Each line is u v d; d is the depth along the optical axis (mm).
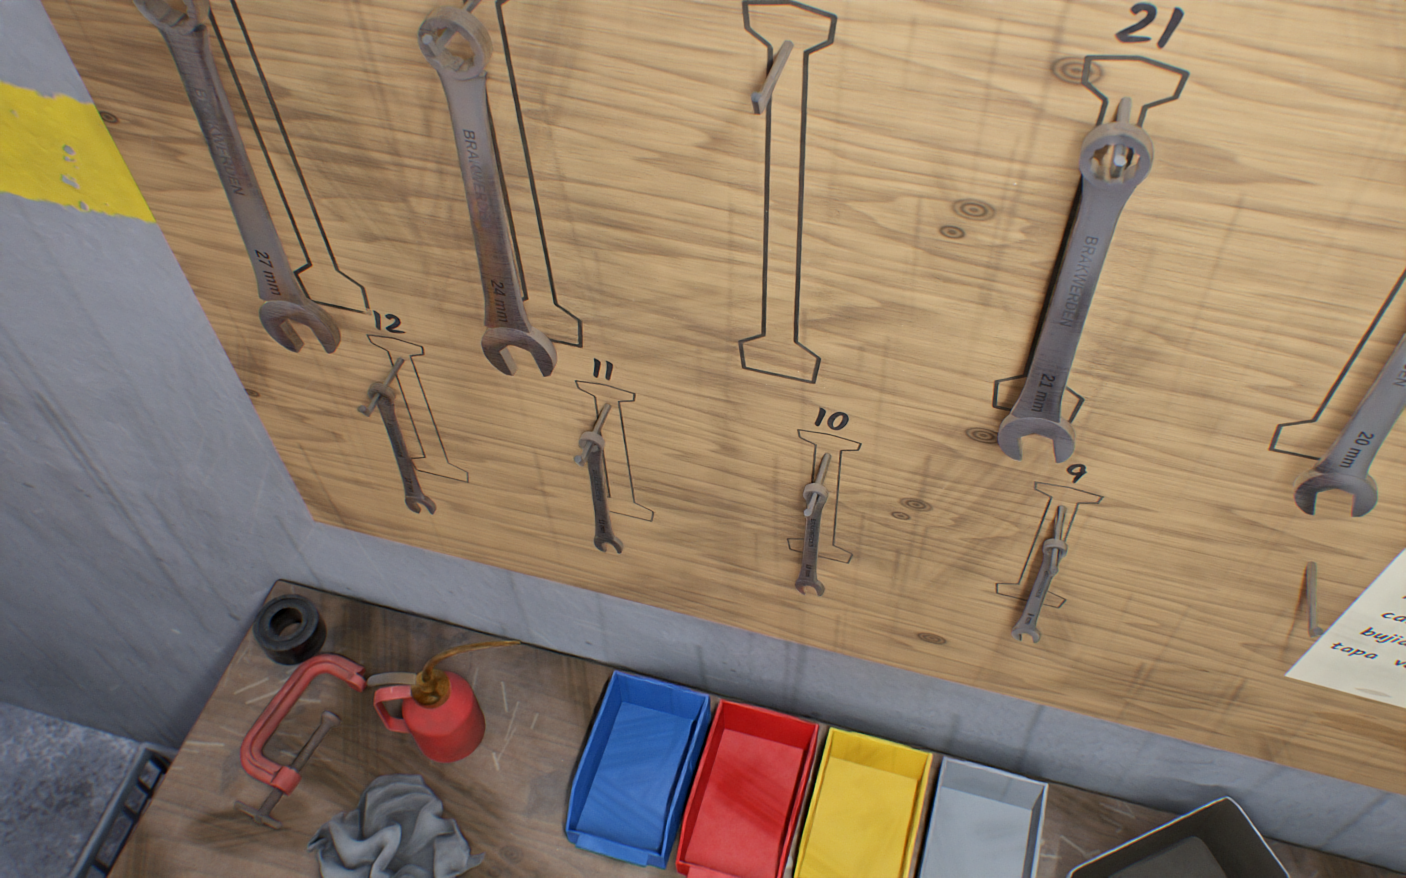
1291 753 1111
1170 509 884
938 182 708
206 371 1155
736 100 702
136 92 839
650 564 1165
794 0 640
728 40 671
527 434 1044
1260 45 589
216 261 970
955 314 789
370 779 1342
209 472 1324
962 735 1320
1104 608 1009
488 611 1408
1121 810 1314
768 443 957
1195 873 1271
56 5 794
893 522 996
